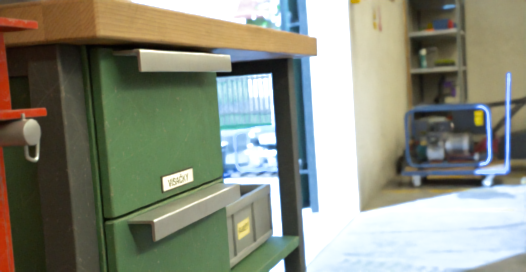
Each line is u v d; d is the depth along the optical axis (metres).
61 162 0.683
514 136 5.412
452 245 3.252
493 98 7.546
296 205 1.440
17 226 0.760
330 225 3.864
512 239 3.296
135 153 0.765
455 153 5.019
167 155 0.839
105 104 0.711
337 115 4.165
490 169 4.767
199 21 0.862
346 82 4.126
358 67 4.356
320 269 2.977
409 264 2.966
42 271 0.755
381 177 5.054
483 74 7.554
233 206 1.211
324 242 3.463
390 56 5.710
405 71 6.629
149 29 0.736
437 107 4.868
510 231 3.461
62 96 0.675
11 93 0.744
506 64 7.467
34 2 0.662
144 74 0.792
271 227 1.431
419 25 7.694
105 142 0.713
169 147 0.845
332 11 4.110
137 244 0.763
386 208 4.280
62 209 0.688
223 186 0.951
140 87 0.782
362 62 4.494
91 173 0.717
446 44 7.650
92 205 0.716
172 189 0.846
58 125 0.679
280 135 1.435
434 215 3.971
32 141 0.552
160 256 0.813
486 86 7.557
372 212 4.181
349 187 4.187
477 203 4.250
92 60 0.708
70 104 0.686
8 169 0.756
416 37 6.885
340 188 4.206
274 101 1.432
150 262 0.789
